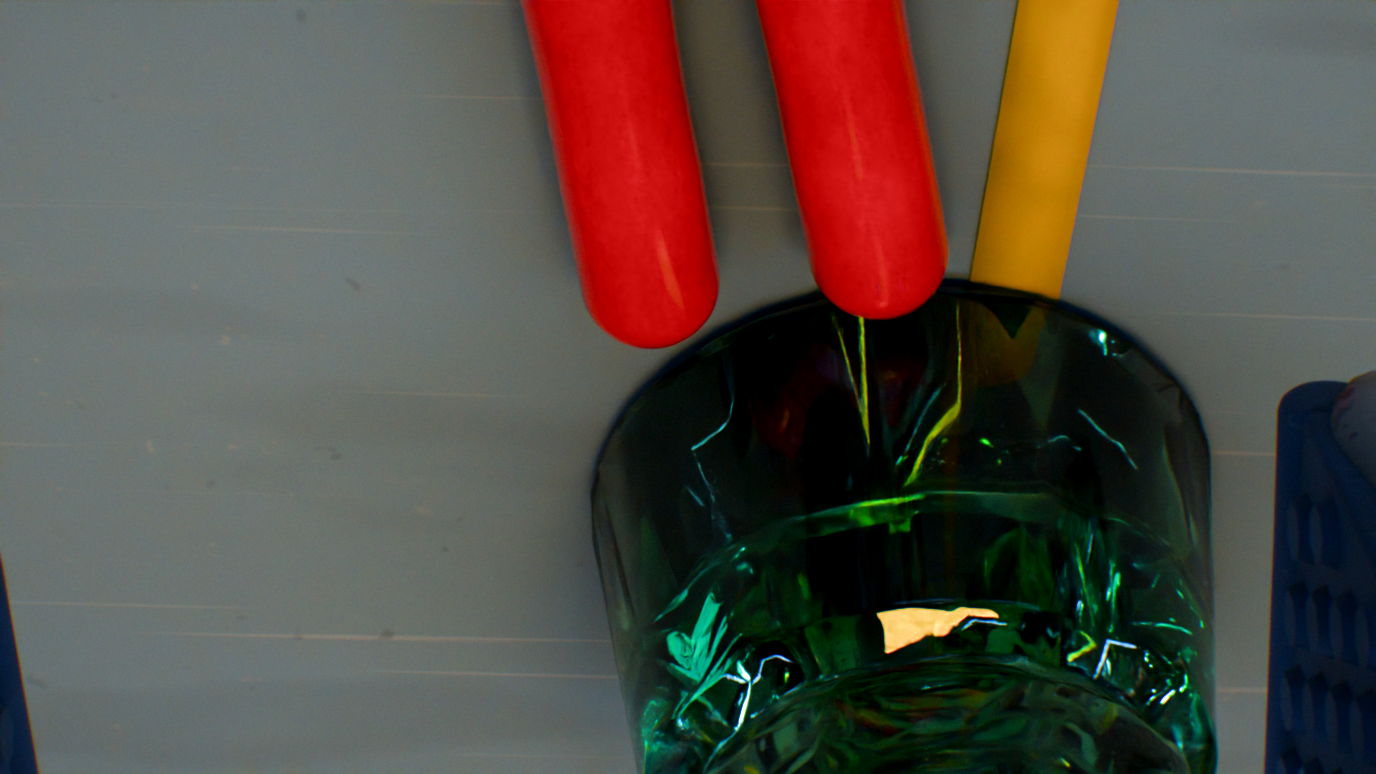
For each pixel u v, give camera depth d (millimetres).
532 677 465
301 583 449
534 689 467
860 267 382
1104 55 381
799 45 357
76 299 408
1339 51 382
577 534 443
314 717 471
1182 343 418
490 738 475
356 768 480
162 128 387
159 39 377
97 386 419
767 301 411
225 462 431
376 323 412
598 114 363
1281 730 139
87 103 384
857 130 366
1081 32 379
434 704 469
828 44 356
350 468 432
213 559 445
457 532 442
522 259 404
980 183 397
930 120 389
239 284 406
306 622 455
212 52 379
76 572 446
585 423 427
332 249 402
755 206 399
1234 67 384
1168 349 419
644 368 419
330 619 455
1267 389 425
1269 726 140
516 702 469
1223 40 381
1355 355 420
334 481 434
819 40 356
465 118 387
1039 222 401
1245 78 385
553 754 479
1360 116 390
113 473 432
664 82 364
